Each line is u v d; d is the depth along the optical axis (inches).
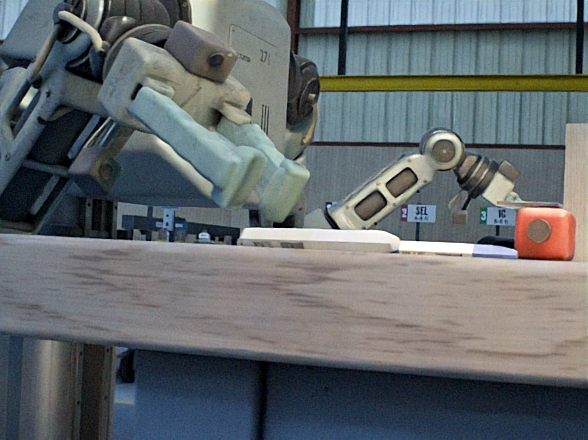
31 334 13.99
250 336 12.80
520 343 11.62
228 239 301.45
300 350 12.56
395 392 13.11
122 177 41.76
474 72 507.32
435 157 60.06
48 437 44.74
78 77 26.85
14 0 608.03
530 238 35.60
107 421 48.55
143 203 48.06
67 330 13.75
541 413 12.44
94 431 47.58
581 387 11.47
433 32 516.98
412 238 507.40
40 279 13.94
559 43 492.98
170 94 22.86
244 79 43.70
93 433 47.50
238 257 12.92
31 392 44.75
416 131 516.21
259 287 12.79
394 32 523.01
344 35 352.29
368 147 517.93
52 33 26.36
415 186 60.70
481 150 497.51
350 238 19.10
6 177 28.03
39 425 44.65
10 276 14.12
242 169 20.83
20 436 44.86
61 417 45.15
